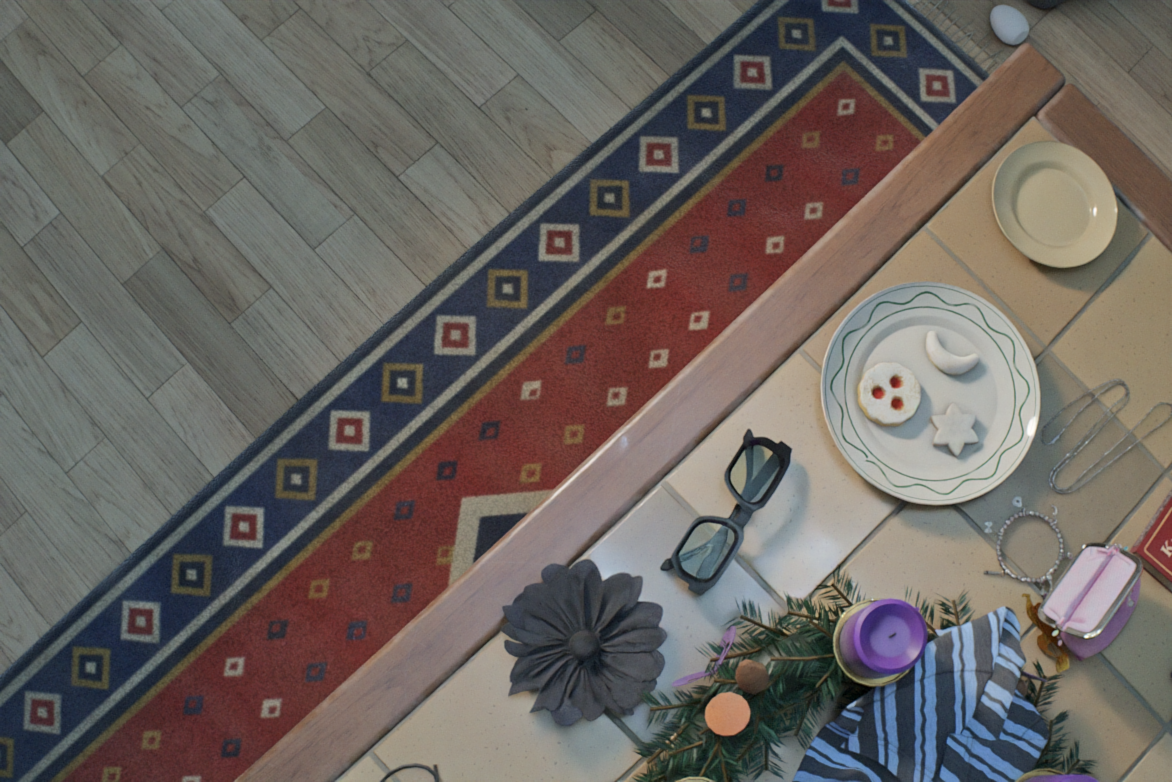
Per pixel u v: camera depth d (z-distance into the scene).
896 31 1.968
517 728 1.161
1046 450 1.221
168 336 1.856
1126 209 1.282
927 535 1.202
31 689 1.730
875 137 1.925
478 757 1.155
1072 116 1.304
